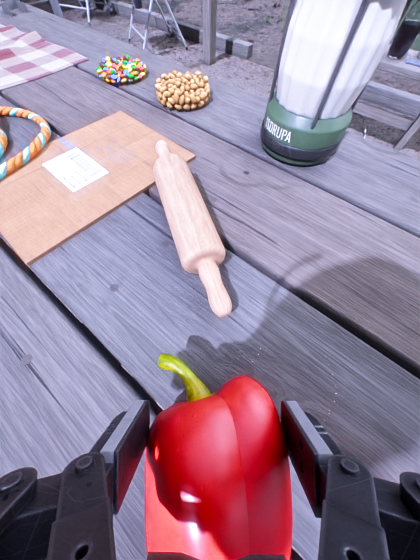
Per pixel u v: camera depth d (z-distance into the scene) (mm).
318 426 94
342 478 63
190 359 170
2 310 186
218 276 175
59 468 138
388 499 62
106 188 254
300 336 181
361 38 181
